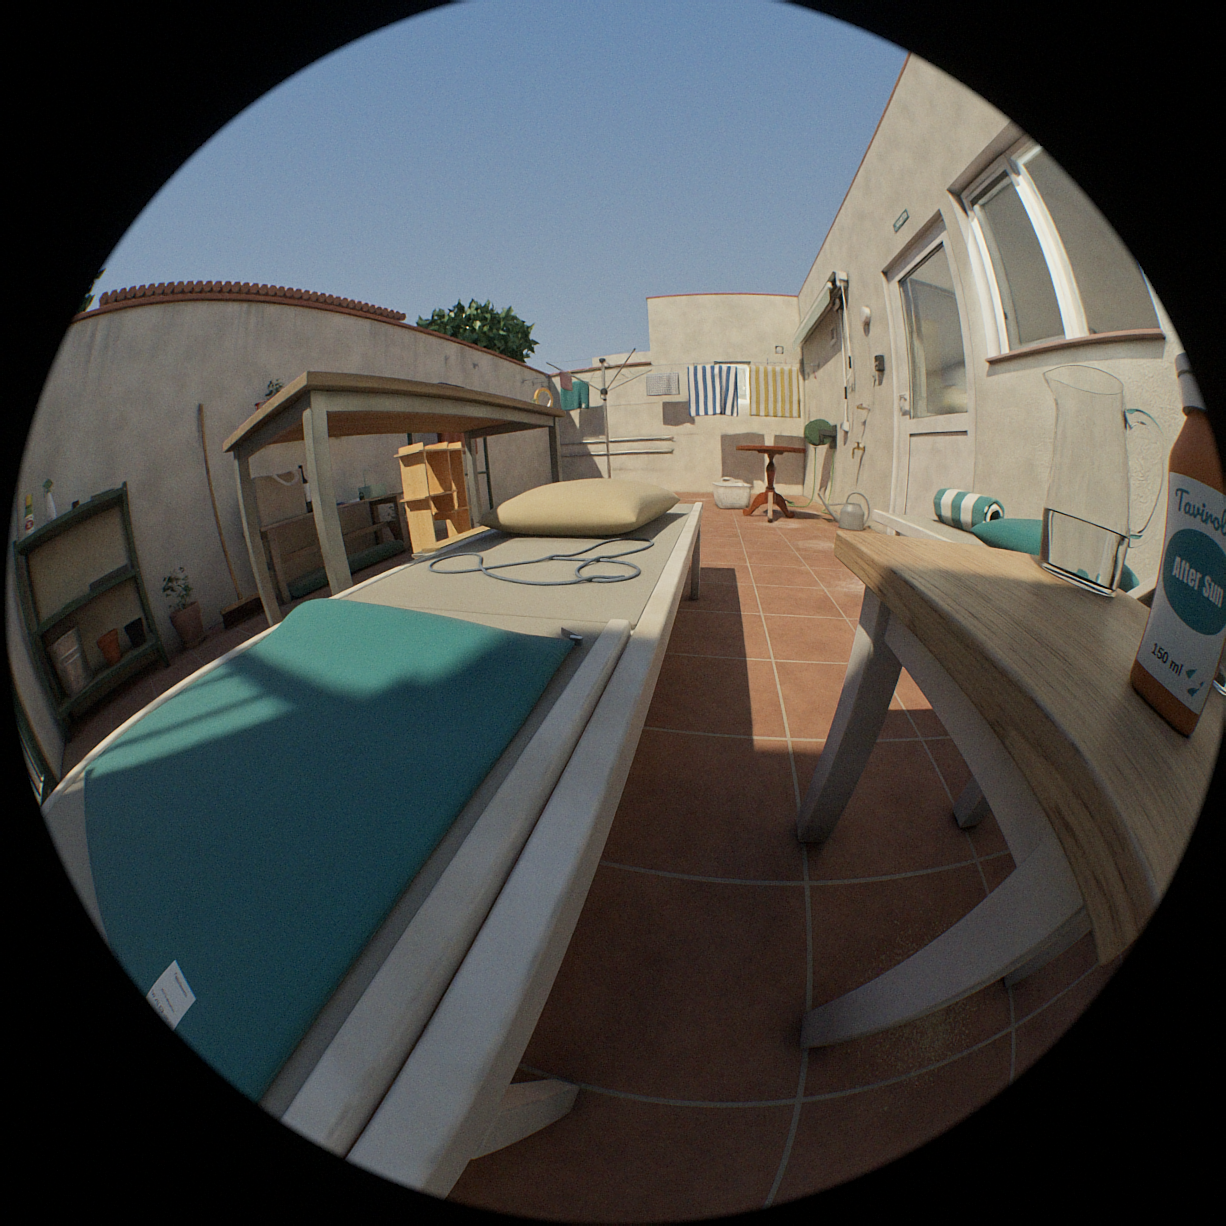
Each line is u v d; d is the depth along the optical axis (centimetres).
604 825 19.0
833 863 37.6
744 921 32.7
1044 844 5.7
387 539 271.1
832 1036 12.5
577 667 30.7
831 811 38.3
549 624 39.0
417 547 188.7
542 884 13.4
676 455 527.1
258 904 7.8
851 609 115.6
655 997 24.9
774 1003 21.8
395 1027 5.4
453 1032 6.3
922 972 9.0
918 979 8.9
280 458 162.4
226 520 131.2
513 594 50.6
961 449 132.7
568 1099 11.1
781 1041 17.1
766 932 30.7
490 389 385.4
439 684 26.2
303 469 182.5
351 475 225.3
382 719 23.0
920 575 19.7
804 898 33.9
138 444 59.2
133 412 48.7
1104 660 7.1
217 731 18.4
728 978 26.0
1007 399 82.6
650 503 86.6
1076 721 5.4
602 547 74.4
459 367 324.3
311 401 48.1
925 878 30.2
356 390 58.0
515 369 430.2
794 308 394.0
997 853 27.5
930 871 30.8
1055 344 41.6
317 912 8.9
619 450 545.2
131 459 57.0
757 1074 13.8
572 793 18.6
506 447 438.3
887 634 28.5
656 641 35.2
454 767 19.1
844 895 32.6
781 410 414.0
